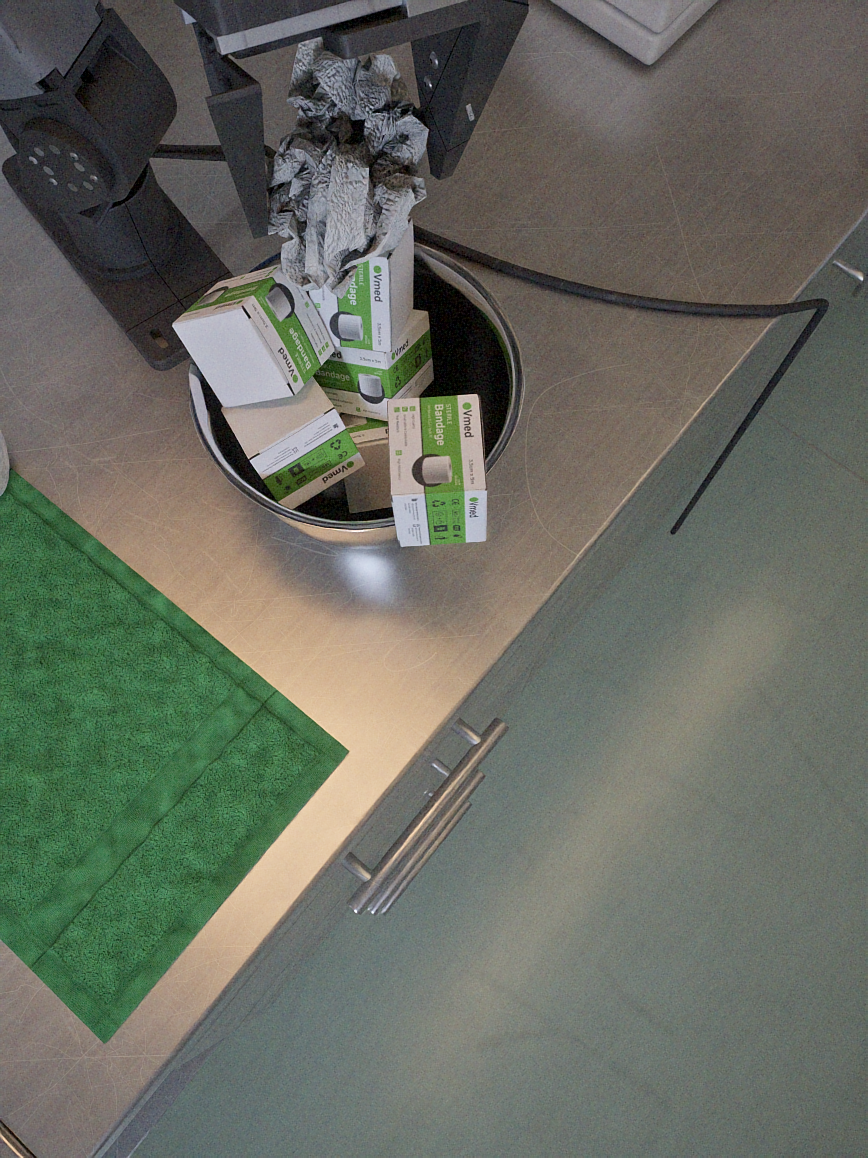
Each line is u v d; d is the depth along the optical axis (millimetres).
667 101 683
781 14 708
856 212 655
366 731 540
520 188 659
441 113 406
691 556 1485
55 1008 494
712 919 1319
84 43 486
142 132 520
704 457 1267
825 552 1489
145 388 607
